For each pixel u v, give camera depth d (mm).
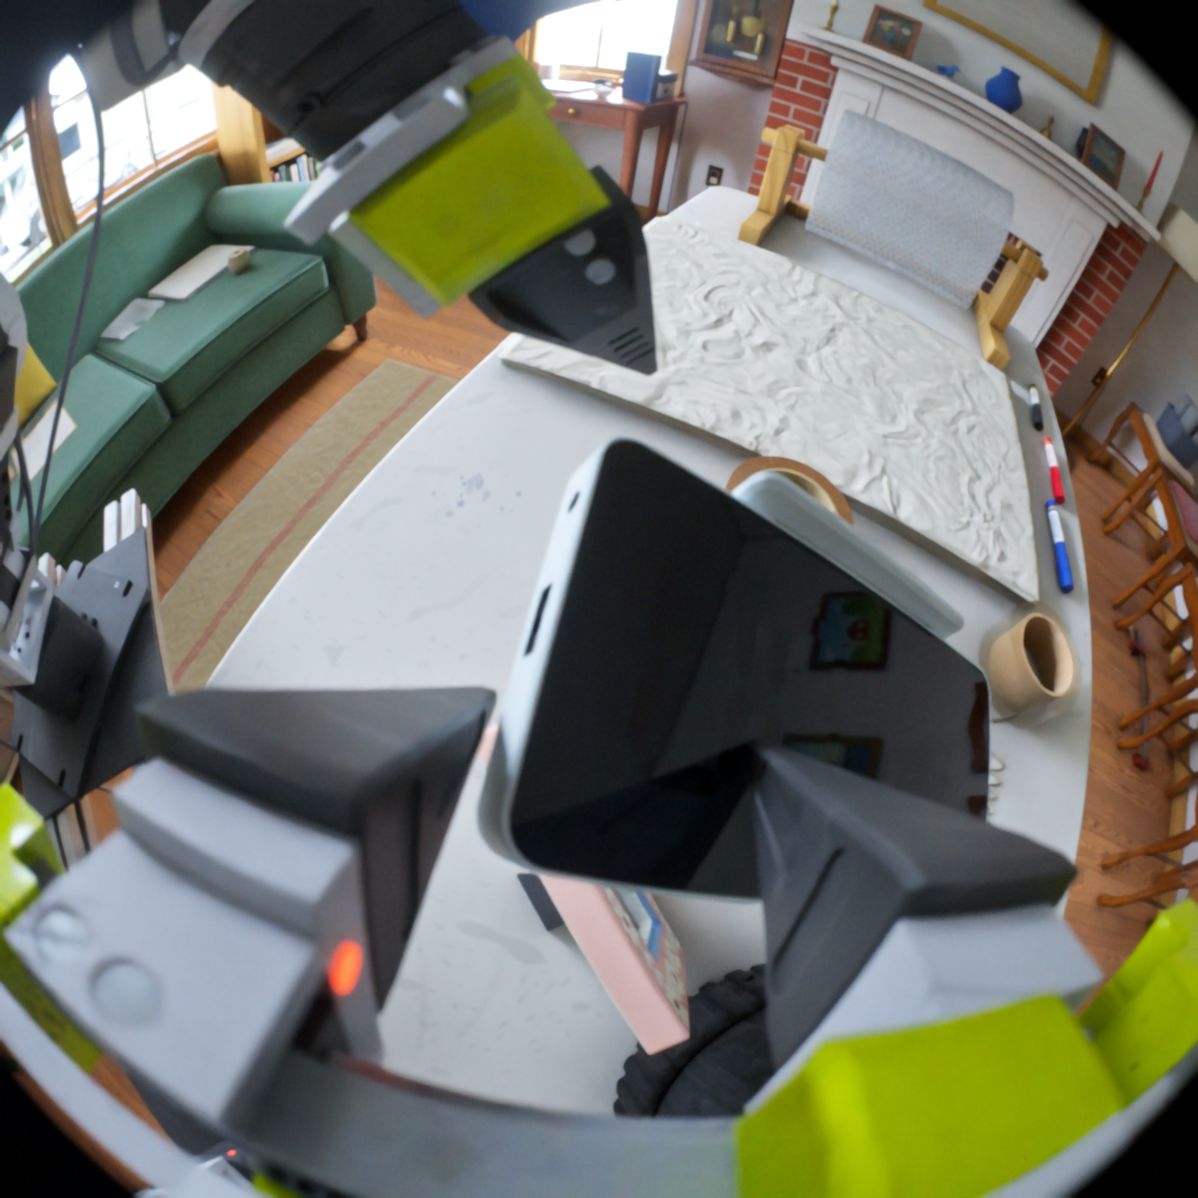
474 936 292
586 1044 262
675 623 97
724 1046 211
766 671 105
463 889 306
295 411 1473
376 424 1455
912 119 1076
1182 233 645
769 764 86
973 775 141
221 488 1313
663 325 560
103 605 305
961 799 134
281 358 1315
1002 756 378
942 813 58
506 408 503
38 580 227
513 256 67
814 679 112
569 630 87
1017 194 1072
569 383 520
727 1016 228
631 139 1547
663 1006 164
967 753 141
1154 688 1303
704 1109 177
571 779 79
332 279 1339
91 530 909
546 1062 253
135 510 371
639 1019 163
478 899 304
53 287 785
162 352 986
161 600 1129
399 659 376
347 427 1441
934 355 626
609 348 118
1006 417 585
